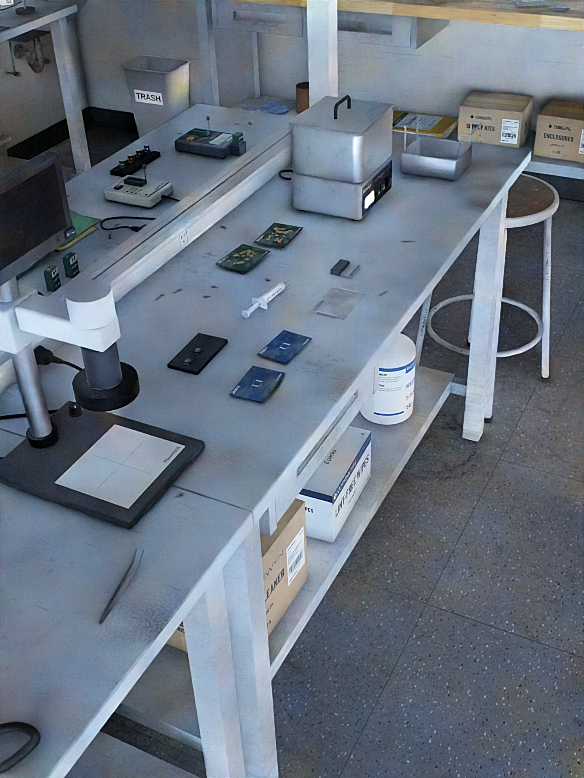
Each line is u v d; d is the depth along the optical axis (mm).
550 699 2104
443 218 2058
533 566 2430
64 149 4942
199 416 1509
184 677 1948
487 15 3450
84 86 5102
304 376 1588
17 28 3514
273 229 2029
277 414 1505
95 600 1201
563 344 3262
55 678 1105
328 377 1583
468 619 2297
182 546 1273
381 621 2303
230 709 1539
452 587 2383
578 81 3916
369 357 1627
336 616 2321
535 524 2554
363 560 2470
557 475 2712
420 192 2173
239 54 4576
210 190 2109
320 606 2349
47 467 1391
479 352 2658
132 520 1294
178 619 1193
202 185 2133
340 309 1760
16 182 1174
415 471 2750
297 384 1570
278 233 2012
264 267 1907
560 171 3784
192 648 1441
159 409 1528
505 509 2606
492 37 3980
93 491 1343
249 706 1673
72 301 1197
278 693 2145
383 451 2516
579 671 2162
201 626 1396
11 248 1194
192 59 4712
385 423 2603
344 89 4421
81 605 1195
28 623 1174
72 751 1034
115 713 2119
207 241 2012
